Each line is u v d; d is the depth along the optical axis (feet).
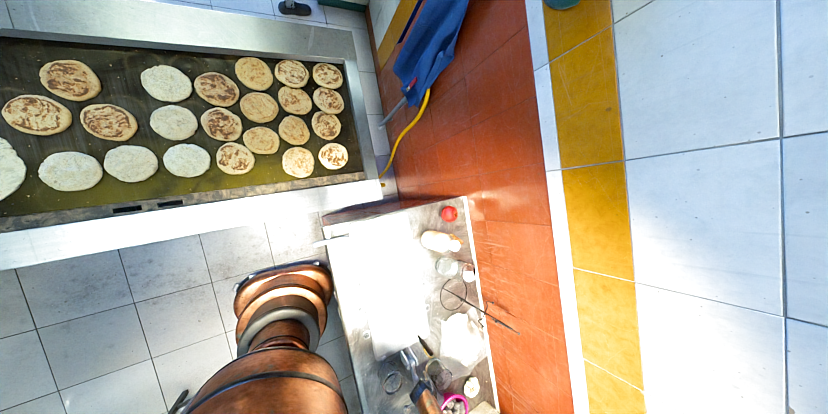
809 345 1.251
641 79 1.628
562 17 1.983
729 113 1.331
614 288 2.041
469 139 3.334
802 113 1.142
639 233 1.808
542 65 2.215
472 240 3.727
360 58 5.818
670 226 1.644
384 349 3.021
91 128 1.898
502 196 2.989
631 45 1.639
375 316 2.963
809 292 1.220
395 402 3.173
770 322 1.348
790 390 1.333
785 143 1.198
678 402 1.802
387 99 5.685
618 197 1.882
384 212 3.419
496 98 2.767
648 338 1.892
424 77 3.626
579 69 1.950
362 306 2.937
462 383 3.694
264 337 2.818
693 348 1.664
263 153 2.448
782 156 1.216
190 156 2.172
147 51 2.078
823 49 1.069
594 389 2.396
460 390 3.677
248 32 2.324
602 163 1.941
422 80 3.668
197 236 4.433
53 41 1.840
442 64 3.478
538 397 3.129
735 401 1.534
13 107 1.725
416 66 3.664
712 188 1.442
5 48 1.738
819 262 1.180
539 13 2.144
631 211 1.826
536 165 2.475
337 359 5.614
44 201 1.825
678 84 1.480
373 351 3.027
